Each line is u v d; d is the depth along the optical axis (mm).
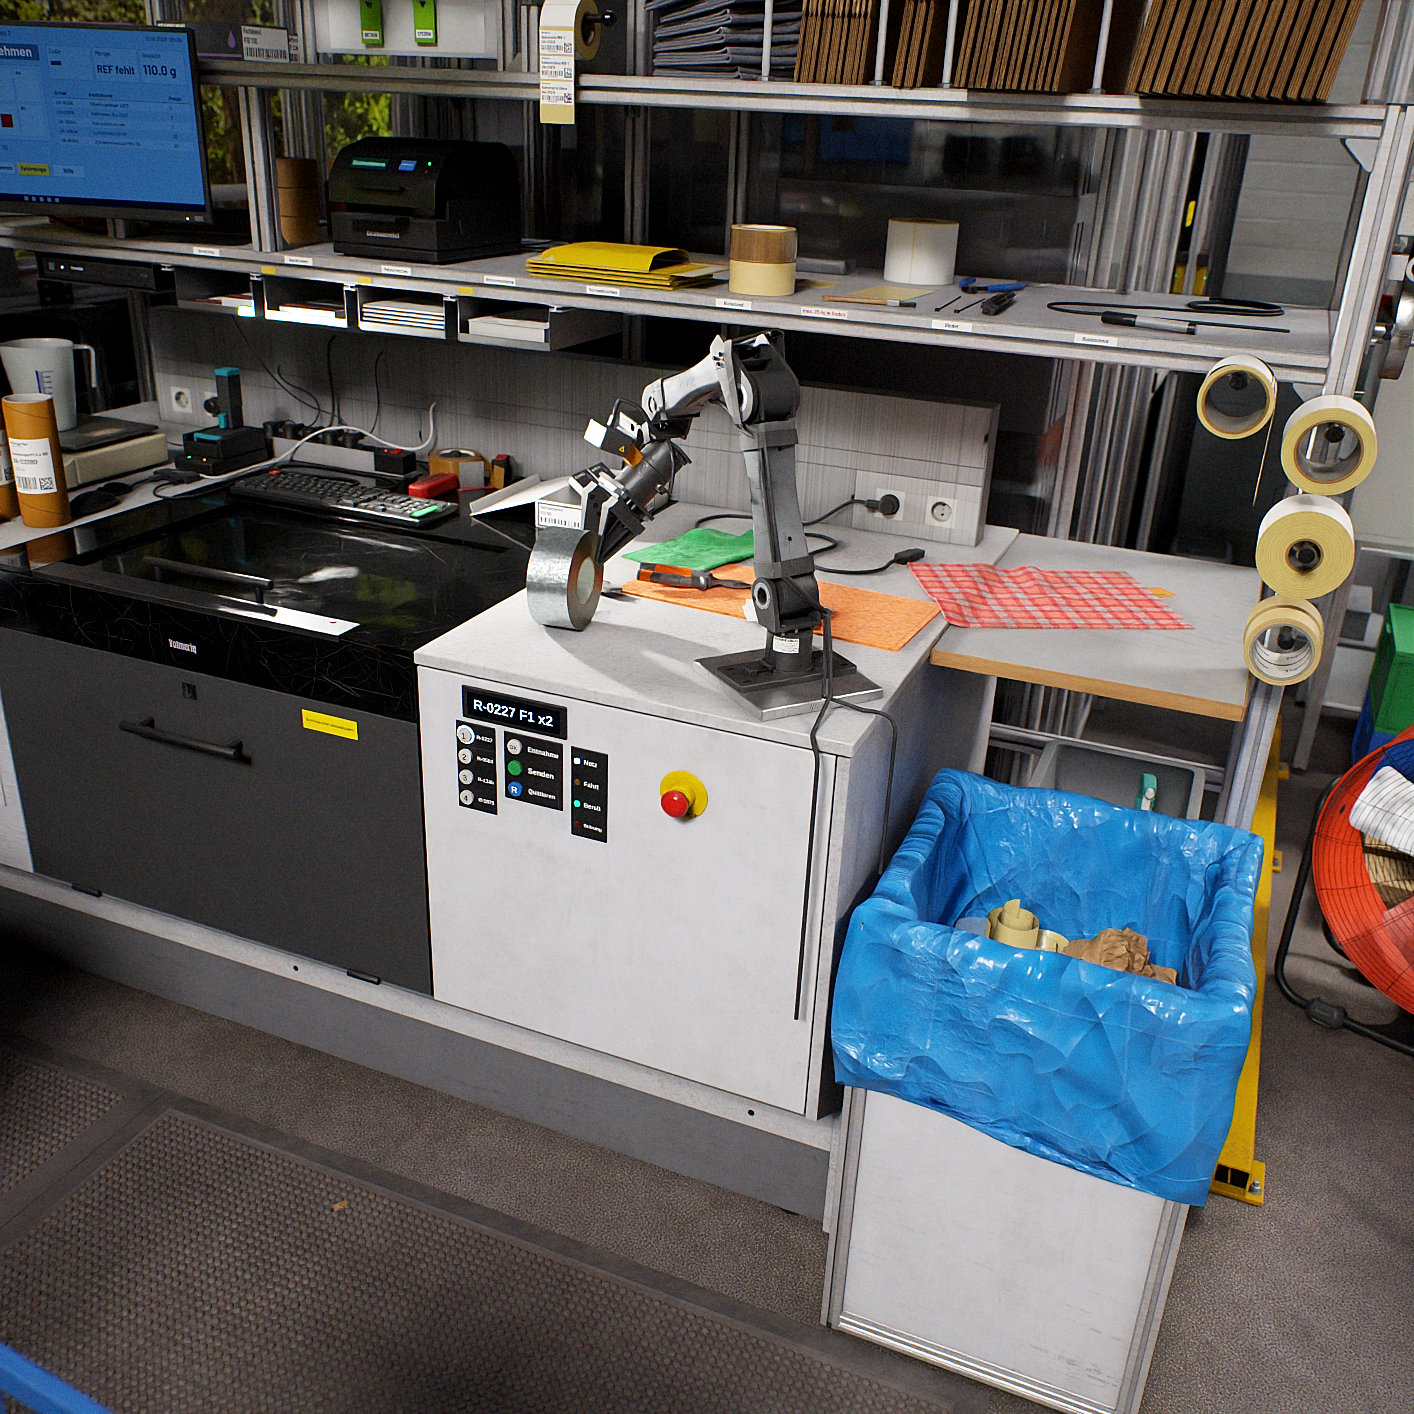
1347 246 2256
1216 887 1921
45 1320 2042
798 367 2881
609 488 2005
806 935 1840
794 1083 1944
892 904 1829
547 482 2750
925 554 2457
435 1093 2556
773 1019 1916
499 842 1995
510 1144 2440
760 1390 1983
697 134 3285
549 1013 2083
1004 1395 2003
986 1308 1975
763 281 2133
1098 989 1683
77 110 2339
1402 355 1854
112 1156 2356
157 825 2281
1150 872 2086
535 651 1941
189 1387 1945
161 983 2737
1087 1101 1744
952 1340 2023
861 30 1899
